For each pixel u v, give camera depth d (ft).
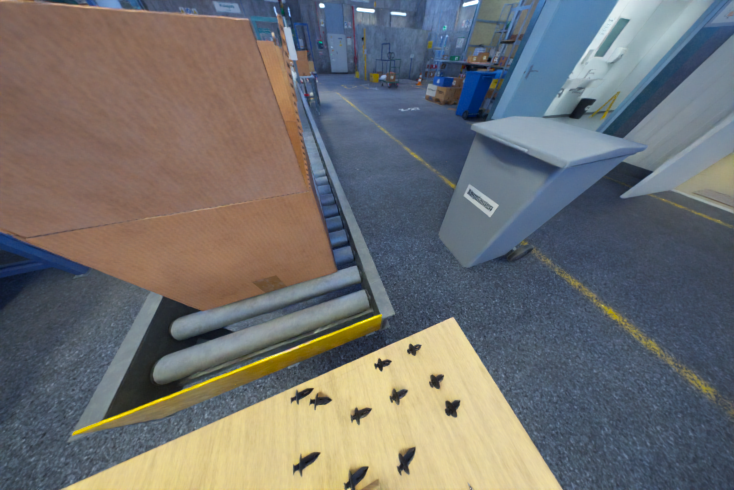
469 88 13.810
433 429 0.771
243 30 0.394
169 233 0.698
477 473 0.693
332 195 2.133
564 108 15.755
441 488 0.666
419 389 0.862
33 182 0.463
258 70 0.448
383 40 32.268
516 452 0.732
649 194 7.057
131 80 0.393
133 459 0.695
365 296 1.254
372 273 1.274
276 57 1.277
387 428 0.770
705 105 6.305
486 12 25.868
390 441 0.744
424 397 0.843
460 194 3.728
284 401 0.820
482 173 3.080
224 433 0.747
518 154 2.451
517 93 9.251
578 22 7.604
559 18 7.341
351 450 0.724
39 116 0.388
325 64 41.415
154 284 0.854
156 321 1.043
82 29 0.331
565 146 2.167
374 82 32.212
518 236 3.657
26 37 0.319
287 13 34.312
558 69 8.855
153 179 0.549
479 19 26.170
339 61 41.174
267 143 0.580
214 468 0.685
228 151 0.560
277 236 0.904
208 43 0.391
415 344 0.996
